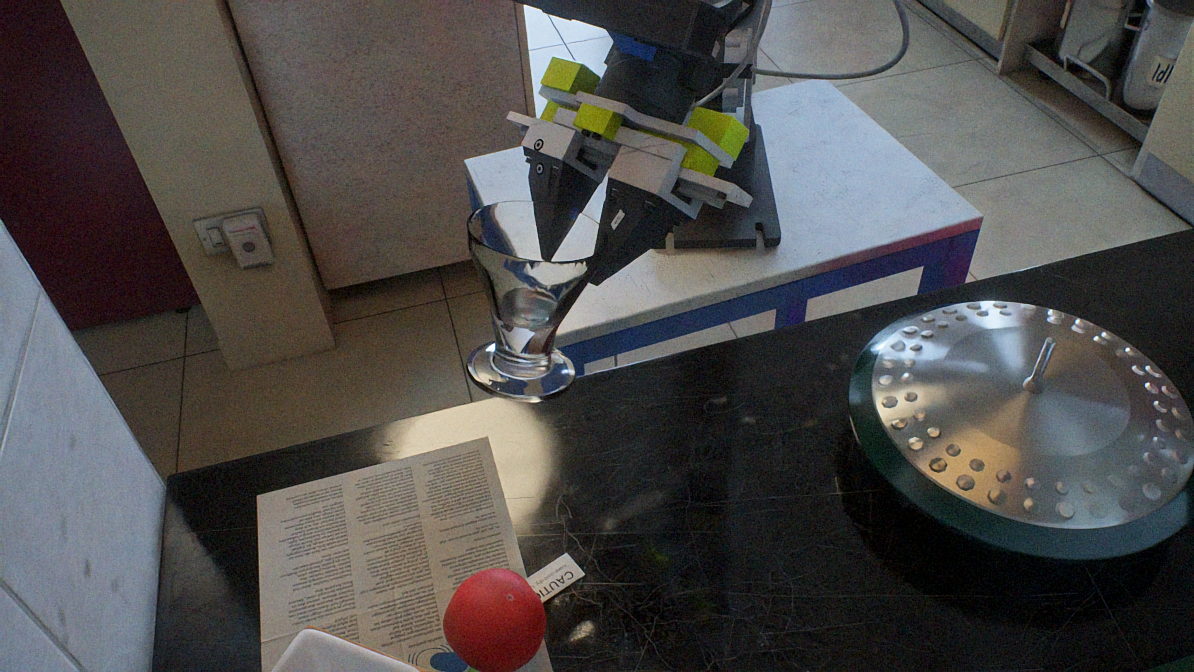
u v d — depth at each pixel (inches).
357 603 24.40
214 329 76.45
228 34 62.15
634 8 18.73
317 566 25.29
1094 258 33.35
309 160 72.75
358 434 28.80
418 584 24.73
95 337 84.17
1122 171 95.68
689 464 27.32
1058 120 103.48
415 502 26.73
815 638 23.10
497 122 75.25
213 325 76.16
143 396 78.32
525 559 25.19
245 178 68.42
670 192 20.43
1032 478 23.14
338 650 21.37
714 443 27.86
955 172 96.97
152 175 66.23
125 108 62.59
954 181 95.79
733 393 29.33
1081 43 101.34
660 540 25.43
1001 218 90.81
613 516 26.09
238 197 69.26
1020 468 23.40
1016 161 97.93
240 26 64.61
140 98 62.44
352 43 67.63
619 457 27.64
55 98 69.15
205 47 61.46
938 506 23.59
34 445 19.99
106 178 74.30
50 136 70.88
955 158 98.89
